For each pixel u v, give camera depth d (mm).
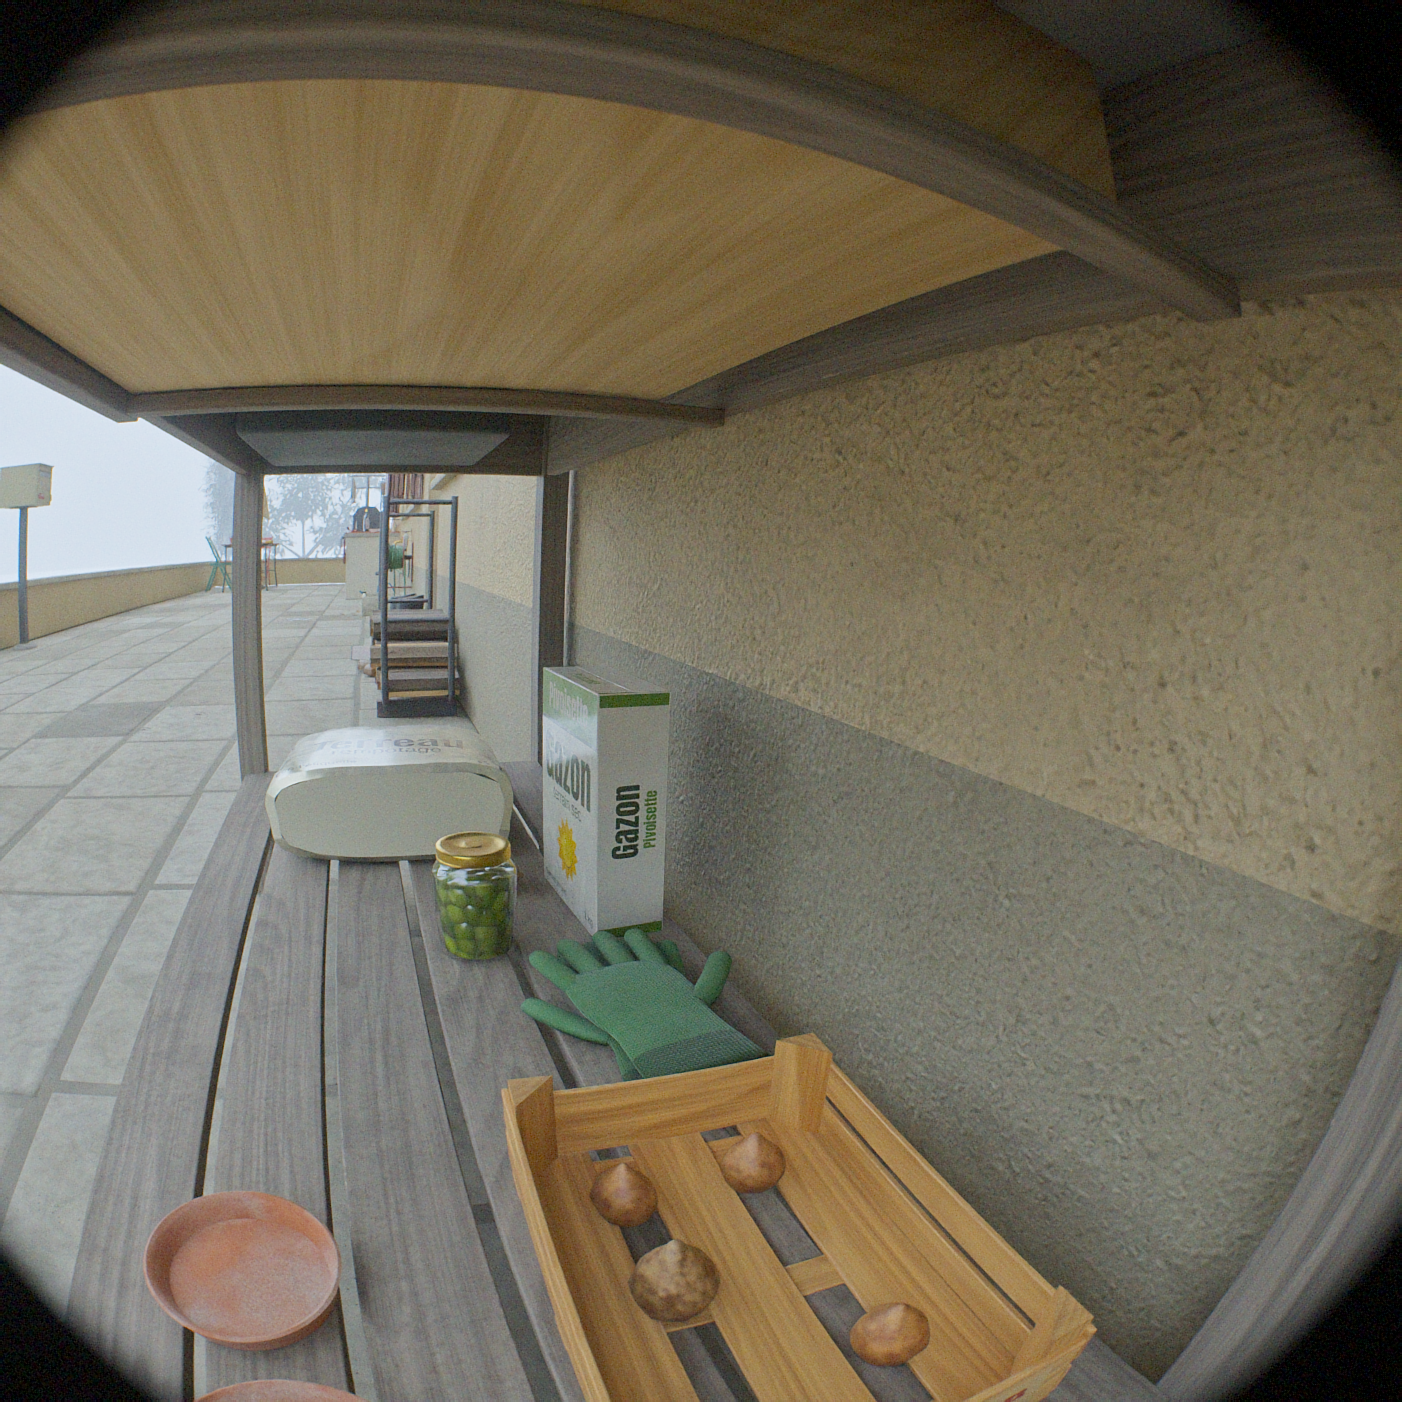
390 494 8272
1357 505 231
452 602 2561
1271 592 279
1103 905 374
